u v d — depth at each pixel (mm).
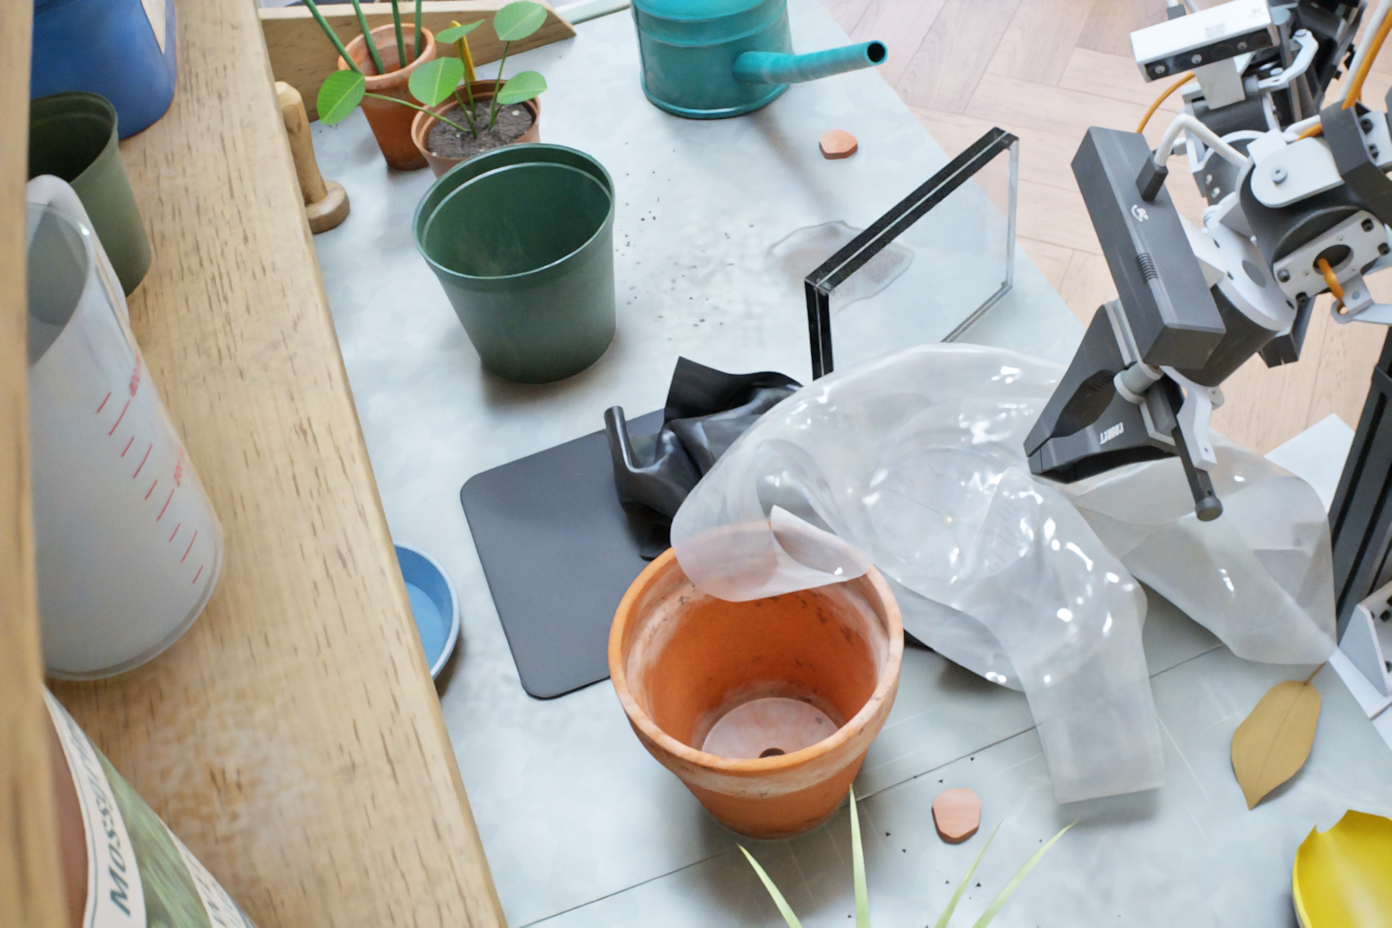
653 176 1077
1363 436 1066
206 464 473
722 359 948
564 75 1178
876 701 631
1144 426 662
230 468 470
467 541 877
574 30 1212
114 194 507
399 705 404
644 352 961
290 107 1008
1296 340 783
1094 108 2494
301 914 365
